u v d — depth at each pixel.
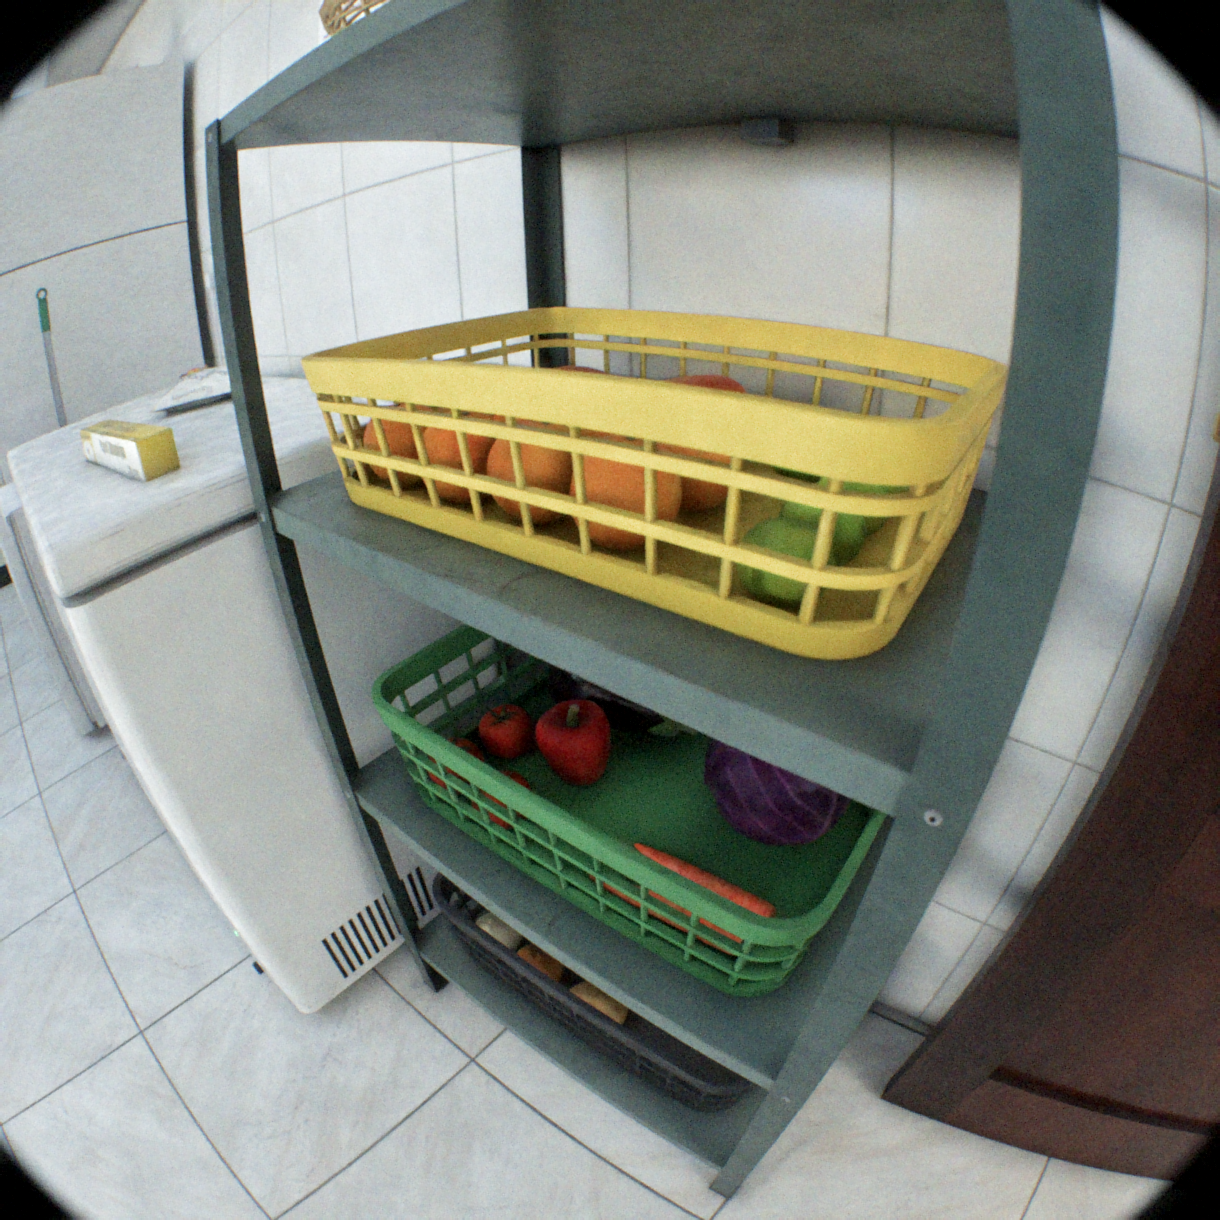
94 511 0.541
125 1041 0.822
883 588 0.310
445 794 0.672
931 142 0.433
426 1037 0.931
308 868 0.834
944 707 0.233
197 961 1.005
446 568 0.431
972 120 0.362
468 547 0.458
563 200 0.699
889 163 0.468
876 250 0.520
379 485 0.570
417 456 0.527
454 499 0.502
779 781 0.588
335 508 0.539
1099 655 0.538
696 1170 0.734
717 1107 0.696
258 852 0.757
